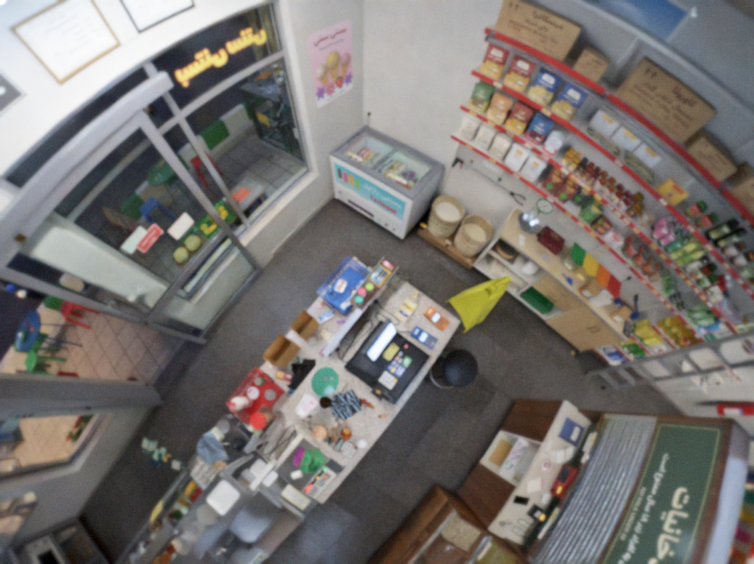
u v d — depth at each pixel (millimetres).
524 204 2298
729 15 439
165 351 2605
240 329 2749
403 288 2013
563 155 1528
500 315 2903
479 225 2853
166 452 2210
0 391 833
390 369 1658
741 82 556
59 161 688
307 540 2015
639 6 649
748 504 996
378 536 2064
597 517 936
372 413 1710
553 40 928
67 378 1436
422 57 1692
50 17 407
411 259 3091
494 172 2232
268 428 1499
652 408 2488
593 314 2127
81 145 737
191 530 996
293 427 1652
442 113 2071
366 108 2544
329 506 2167
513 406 2558
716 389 1763
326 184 3043
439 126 2217
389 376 1647
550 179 1652
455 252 3009
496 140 1723
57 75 534
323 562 1930
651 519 683
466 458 2371
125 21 607
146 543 1109
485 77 1335
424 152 2619
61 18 434
